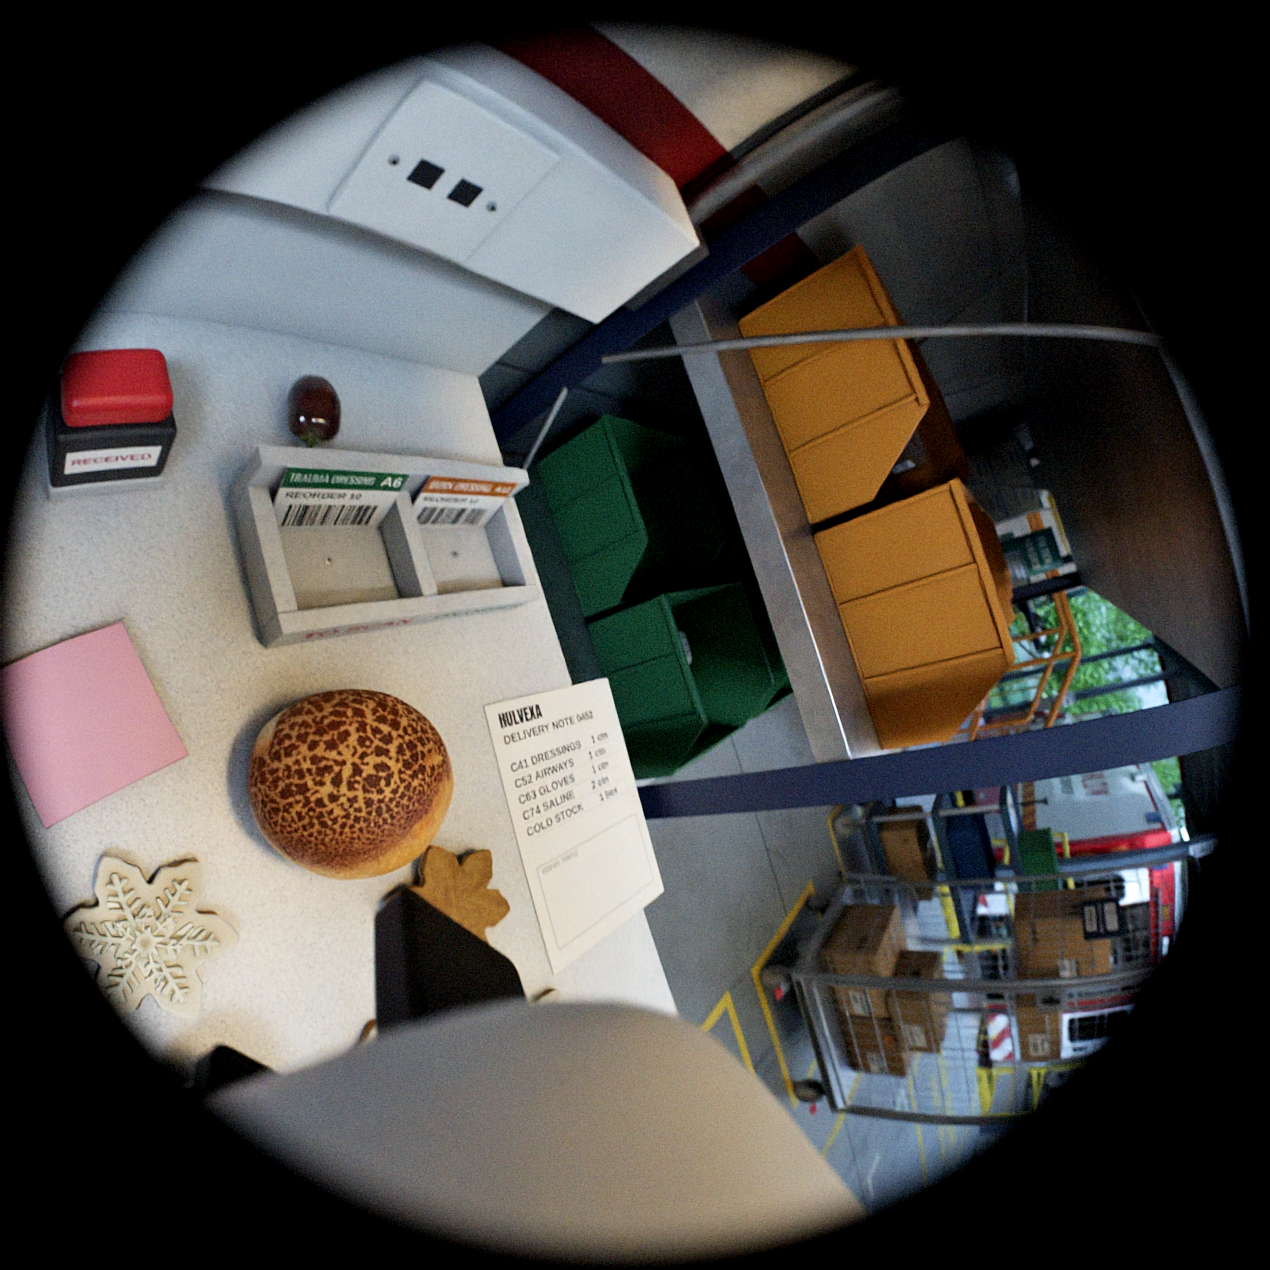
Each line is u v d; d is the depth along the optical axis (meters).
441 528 0.418
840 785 0.420
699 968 1.876
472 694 0.408
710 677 0.809
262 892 0.271
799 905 2.531
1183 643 0.428
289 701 0.309
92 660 0.230
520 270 0.328
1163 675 6.775
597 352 0.489
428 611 0.358
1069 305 0.423
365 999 0.293
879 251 0.505
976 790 6.393
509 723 0.425
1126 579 0.633
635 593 0.770
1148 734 0.292
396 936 0.051
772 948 2.262
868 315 0.424
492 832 0.390
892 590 0.448
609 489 0.623
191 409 0.300
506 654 0.442
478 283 0.379
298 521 0.325
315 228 0.283
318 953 0.282
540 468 0.681
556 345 0.526
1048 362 0.644
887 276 0.556
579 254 0.330
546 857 0.418
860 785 0.410
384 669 0.360
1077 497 0.831
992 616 0.408
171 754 0.248
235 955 0.252
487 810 0.392
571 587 0.676
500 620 0.447
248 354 0.335
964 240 0.510
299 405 0.329
